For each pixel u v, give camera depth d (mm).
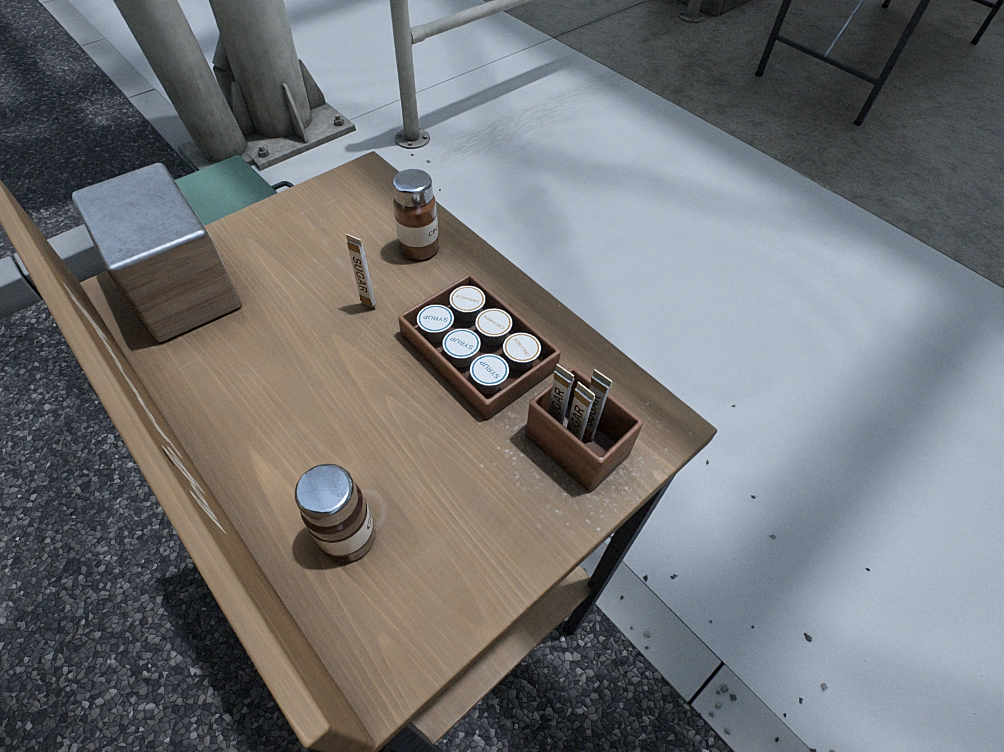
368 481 531
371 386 591
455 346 585
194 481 440
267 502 516
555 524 513
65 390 1591
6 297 1702
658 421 578
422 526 509
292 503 517
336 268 685
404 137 2302
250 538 497
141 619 1258
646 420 578
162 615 1265
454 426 567
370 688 435
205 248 567
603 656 1247
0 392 1581
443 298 635
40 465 1460
